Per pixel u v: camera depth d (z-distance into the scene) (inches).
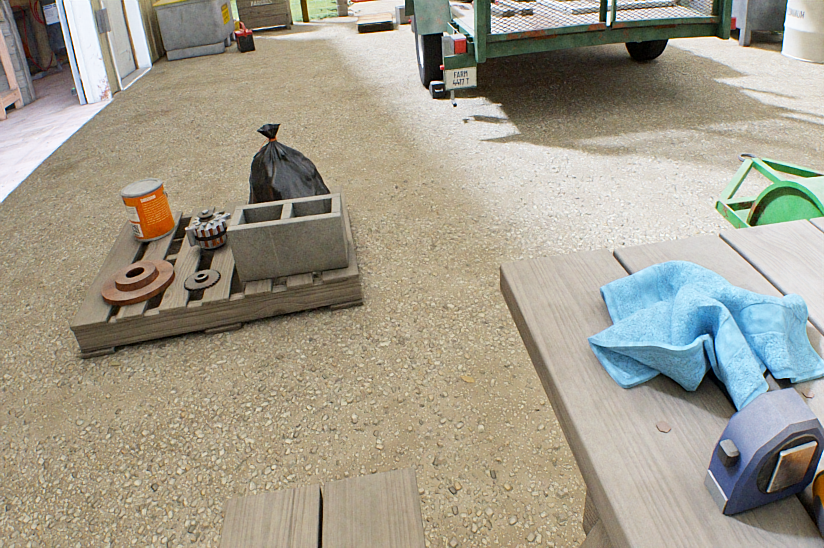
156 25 260.43
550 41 128.52
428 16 153.66
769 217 65.17
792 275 24.13
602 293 23.31
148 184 89.66
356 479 32.58
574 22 126.52
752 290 23.53
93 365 72.38
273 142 86.31
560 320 22.91
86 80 197.29
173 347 74.28
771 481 14.22
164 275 78.58
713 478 15.51
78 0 184.73
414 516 30.28
